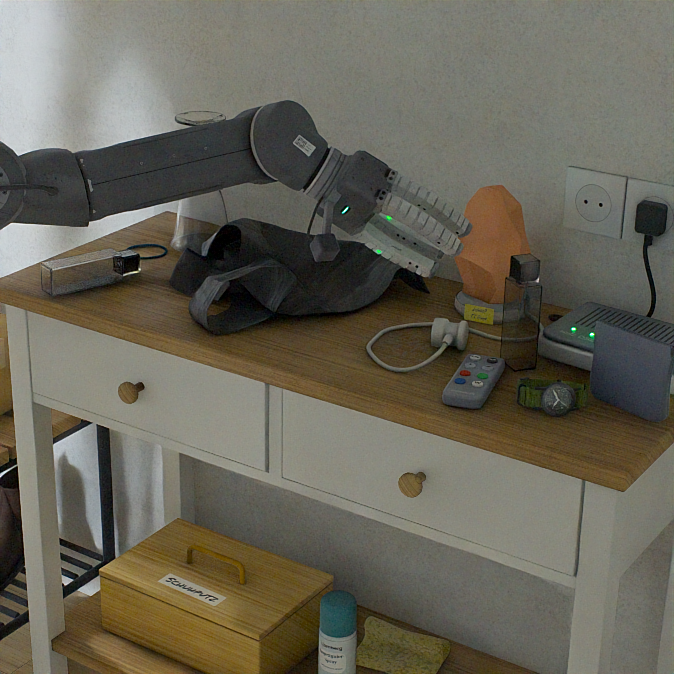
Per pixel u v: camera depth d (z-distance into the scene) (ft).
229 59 7.213
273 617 7.048
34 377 6.835
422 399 5.700
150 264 6.971
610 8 6.062
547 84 6.327
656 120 6.109
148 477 8.495
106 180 5.303
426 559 7.552
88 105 7.820
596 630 5.549
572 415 5.597
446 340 6.028
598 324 5.611
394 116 6.800
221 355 6.064
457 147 6.671
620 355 5.565
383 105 6.814
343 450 5.947
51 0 7.725
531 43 6.306
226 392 6.198
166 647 7.307
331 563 7.925
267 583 7.315
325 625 6.726
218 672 7.156
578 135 6.324
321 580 7.348
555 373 5.940
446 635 7.643
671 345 5.409
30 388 6.878
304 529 7.953
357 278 6.598
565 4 6.164
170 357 6.311
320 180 5.590
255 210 7.429
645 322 6.118
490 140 6.566
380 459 5.857
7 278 6.774
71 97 7.869
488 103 6.512
